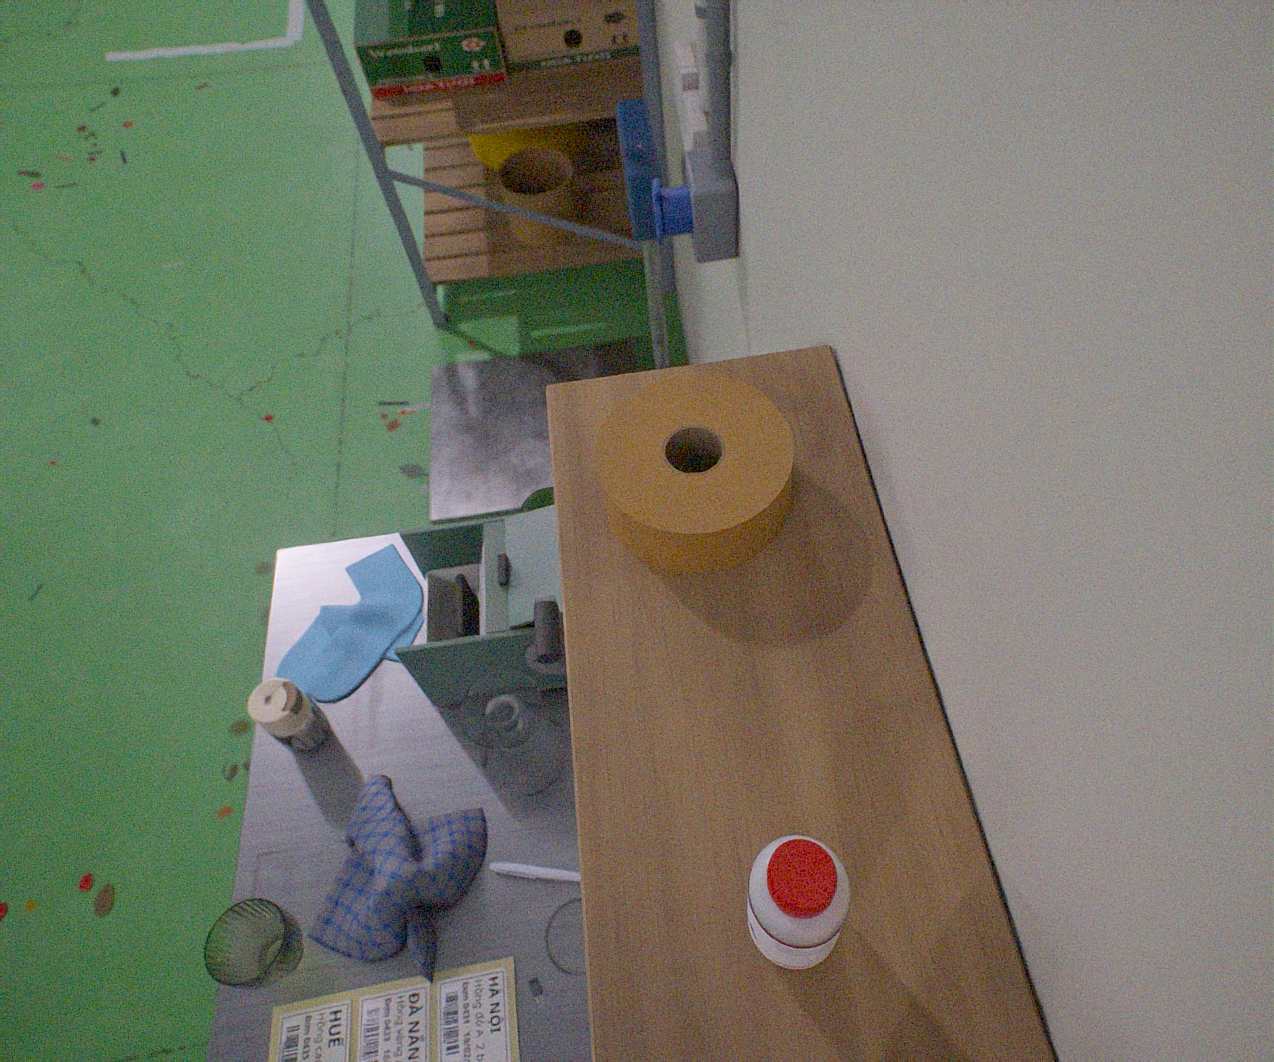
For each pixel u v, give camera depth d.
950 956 0.491
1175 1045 0.349
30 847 2.011
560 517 0.652
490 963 1.064
